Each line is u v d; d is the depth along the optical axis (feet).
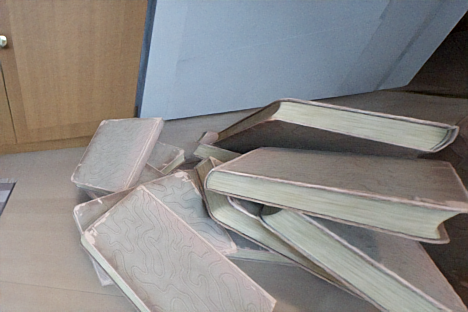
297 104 0.778
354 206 0.507
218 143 1.257
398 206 0.458
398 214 0.460
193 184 0.933
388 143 0.672
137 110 3.143
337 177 0.583
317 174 0.612
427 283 0.533
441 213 0.421
